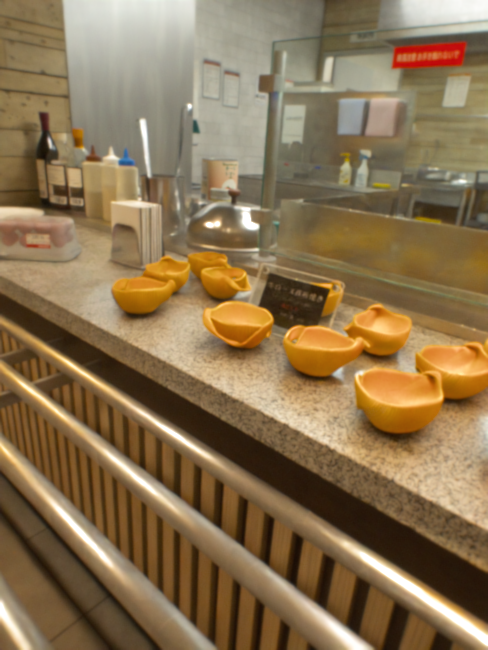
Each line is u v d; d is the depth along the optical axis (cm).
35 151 157.2
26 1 141.9
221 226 108.4
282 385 54.4
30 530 126.3
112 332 65.7
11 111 147.7
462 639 34.2
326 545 41.2
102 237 124.3
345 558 40.1
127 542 89.0
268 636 65.3
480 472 41.7
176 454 70.5
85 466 93.3
